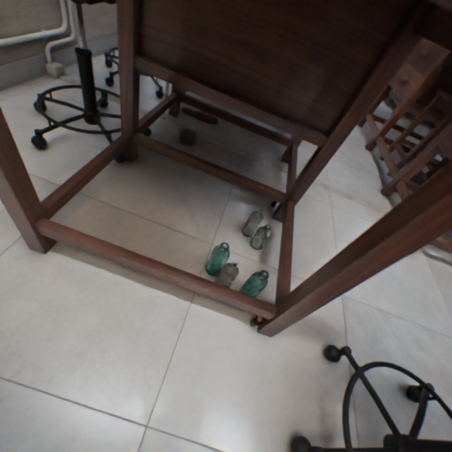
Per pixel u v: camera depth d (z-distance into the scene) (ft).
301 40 2.318
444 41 1.596
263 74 2.595
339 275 1.599
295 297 2.064
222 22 2.363
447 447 1.735
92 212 2.983
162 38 2.580
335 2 2.083
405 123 10.342
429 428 2.543
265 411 2.203
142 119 3.740
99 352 2.113
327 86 2.535
